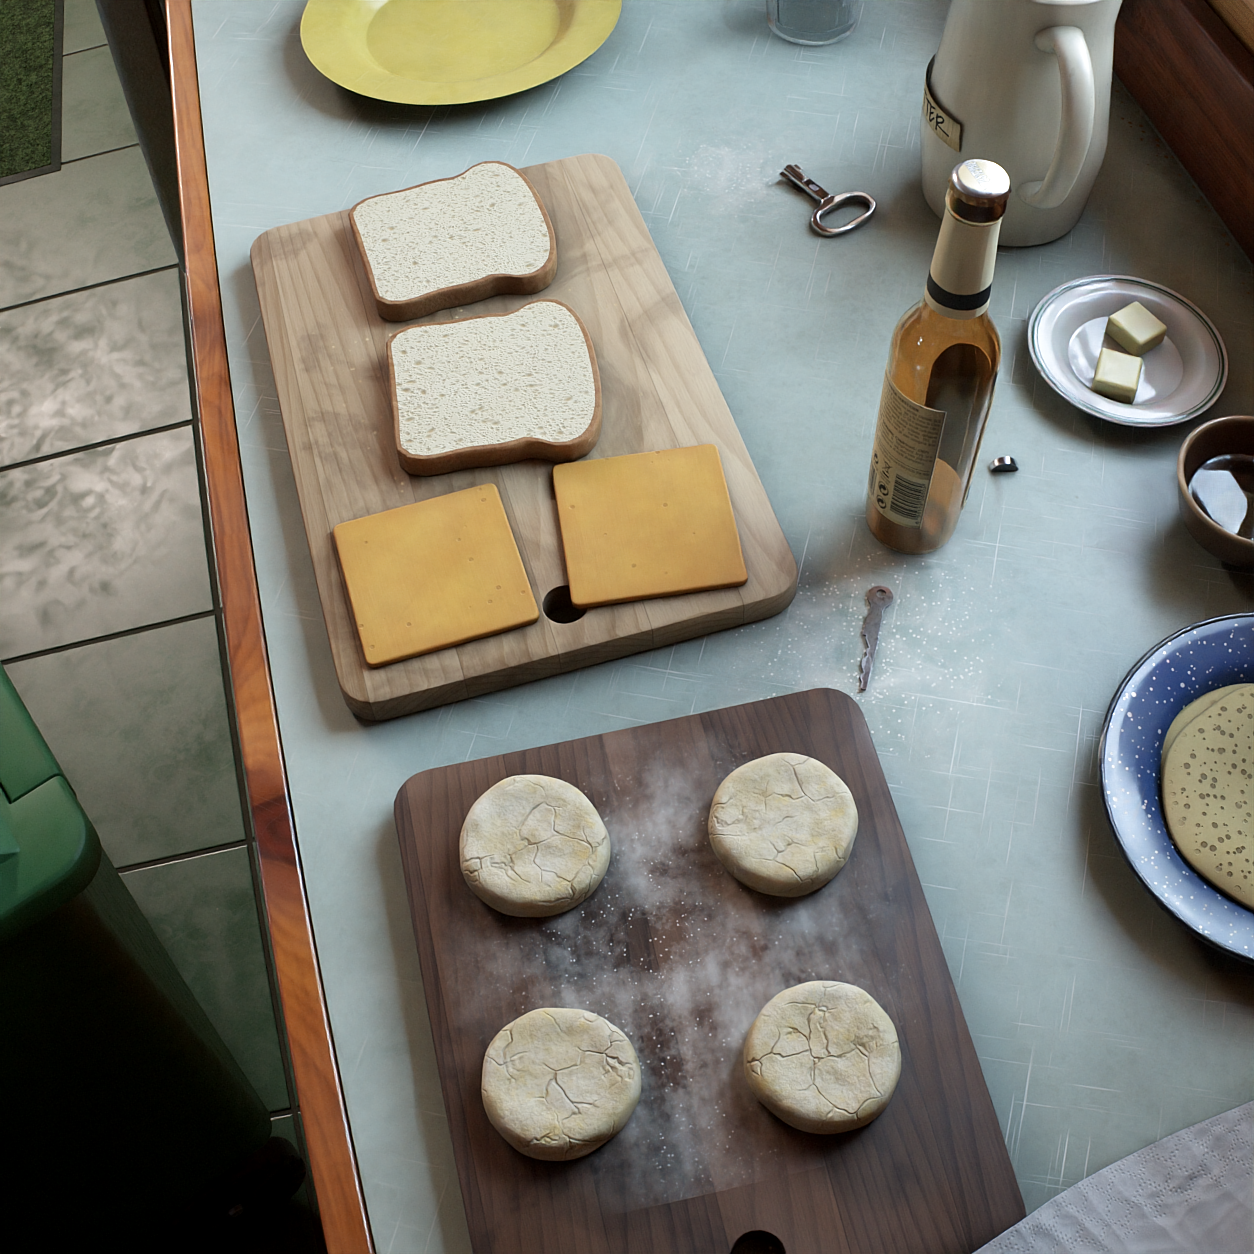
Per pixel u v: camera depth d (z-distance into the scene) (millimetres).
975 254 622
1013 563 778
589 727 734
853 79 996
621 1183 596
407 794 696
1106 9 770
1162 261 896
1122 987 652
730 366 856
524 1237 585
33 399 2080
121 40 1736
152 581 1900
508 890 650
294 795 719
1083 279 867
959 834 696
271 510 812
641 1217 588
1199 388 820
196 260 922
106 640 1855
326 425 818
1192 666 721
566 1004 639
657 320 851
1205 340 840
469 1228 588
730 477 789
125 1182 1201
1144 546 781
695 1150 603
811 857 654
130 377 2094
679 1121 610
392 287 854
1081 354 847
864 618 762
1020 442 821
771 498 805
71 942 920
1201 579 768
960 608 764
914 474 723
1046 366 830
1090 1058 635
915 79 995
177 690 1811
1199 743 697
